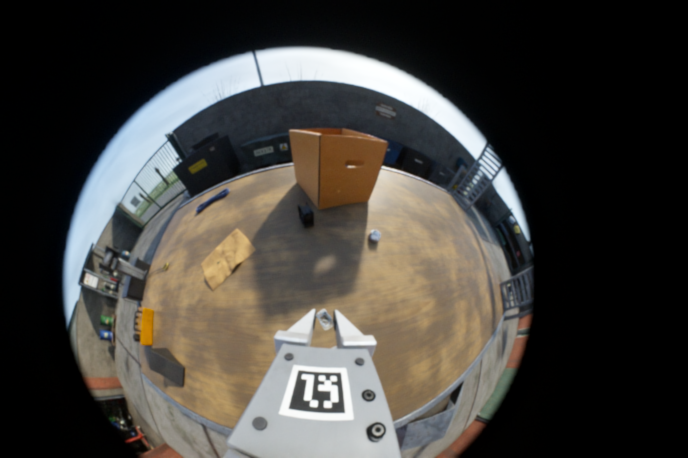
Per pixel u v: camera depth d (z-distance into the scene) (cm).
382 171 67.0
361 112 85.4
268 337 36.4
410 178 64.9
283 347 8.0
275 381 5.1
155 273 55.4
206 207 68.5
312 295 39.4
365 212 49.4
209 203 68.0
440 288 33.4
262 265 44.9
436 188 61.9
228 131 121.1
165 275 52.2
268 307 39.5
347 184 40.3
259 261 45.6
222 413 26.6
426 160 97.5
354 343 8.0
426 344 28.0
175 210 200.4
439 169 97.3
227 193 68.0
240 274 44.7
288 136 117.2
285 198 57.5
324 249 44.4
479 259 31.3
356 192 45.1
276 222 51.6
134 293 51.0
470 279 30.1
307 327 11.6
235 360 34.4
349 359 6.4
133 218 183.5
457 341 23.6
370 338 8.2
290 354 7.0
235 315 39.7
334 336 34.5
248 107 77.2
